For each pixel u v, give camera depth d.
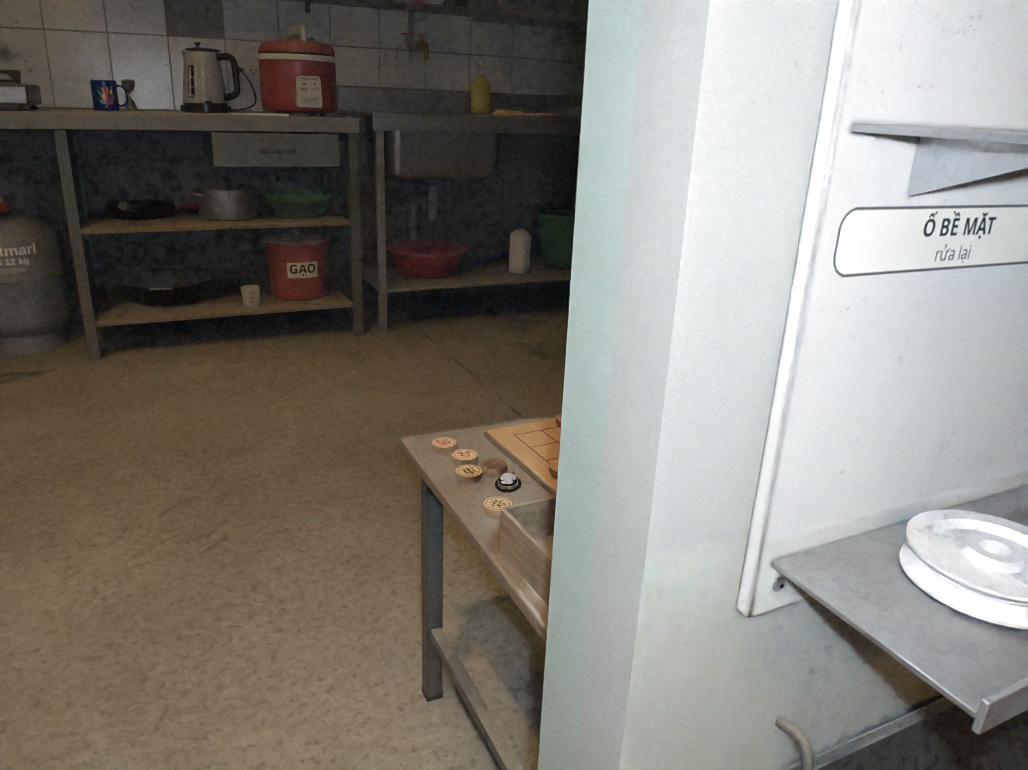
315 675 1.180
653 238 0.364
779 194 0.360
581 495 0.462
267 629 1.278
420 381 2.447
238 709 1.107
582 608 0.478
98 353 2.513
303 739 1.060
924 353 0.428
